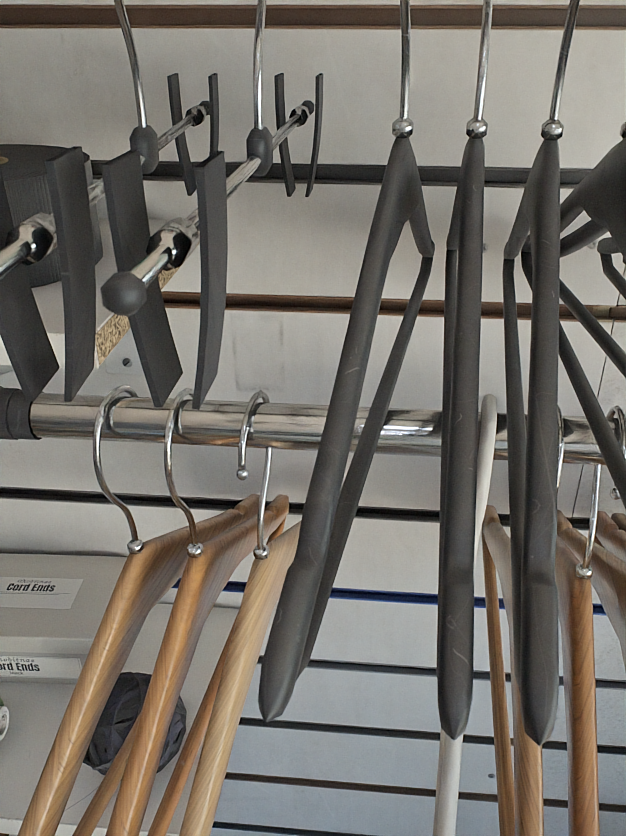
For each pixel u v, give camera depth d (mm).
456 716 176
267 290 582
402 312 583
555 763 821
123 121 530
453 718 176
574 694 376
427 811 884
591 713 368
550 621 184
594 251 544
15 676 658
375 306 252
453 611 192
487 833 894
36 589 681
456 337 247
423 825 898
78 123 533
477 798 866
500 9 488
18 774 583
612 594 439
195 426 370
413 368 603
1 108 533
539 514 205
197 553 419
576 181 536
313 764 861
